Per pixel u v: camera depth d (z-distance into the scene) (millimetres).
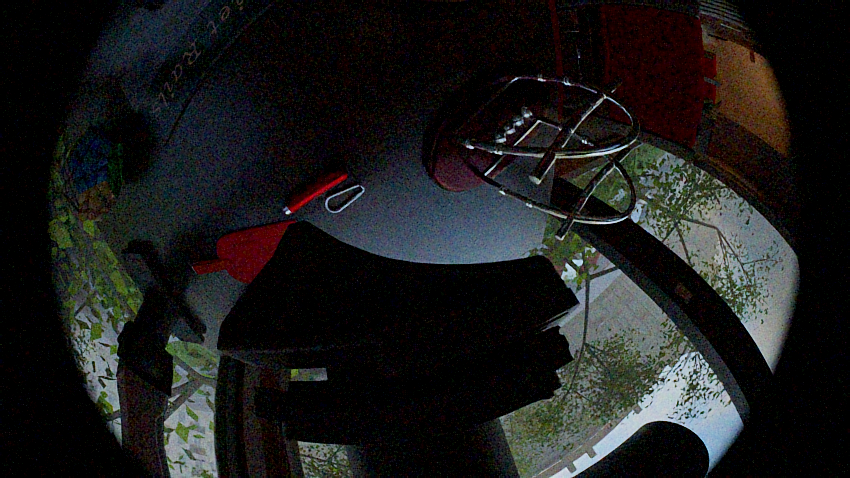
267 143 143
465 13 135
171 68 60
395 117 173
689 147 232
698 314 297
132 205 86
